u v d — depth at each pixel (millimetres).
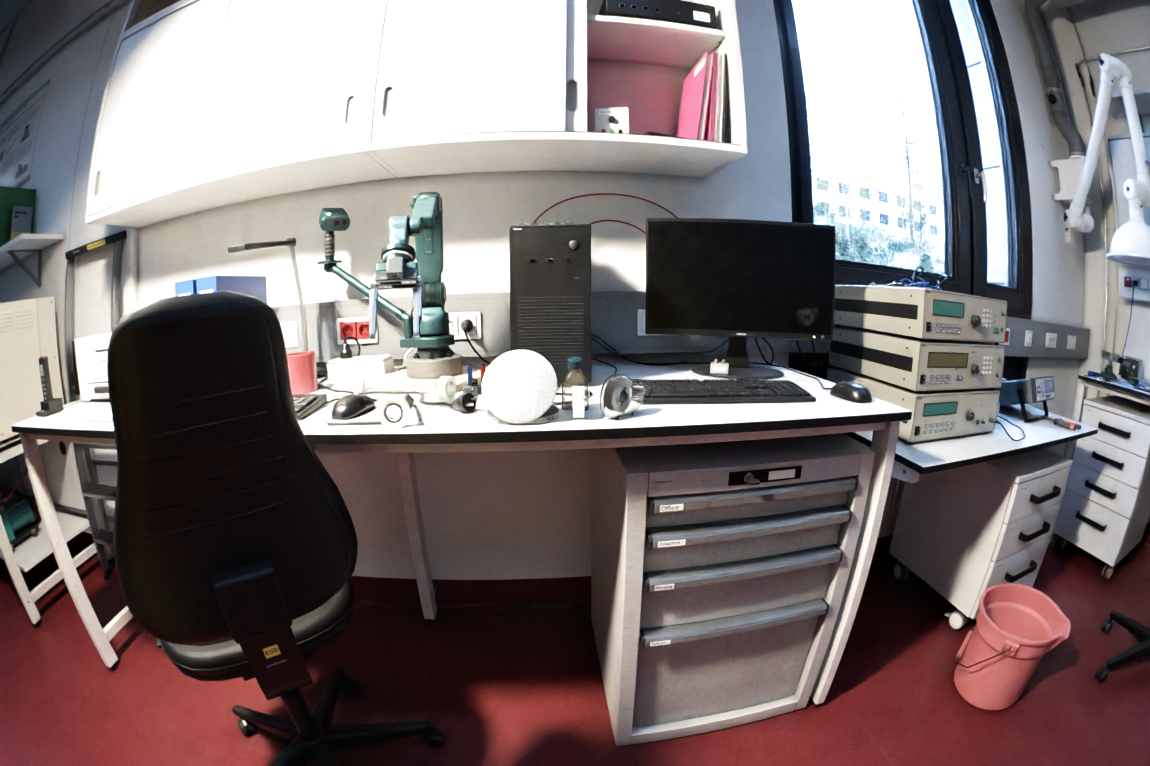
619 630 947
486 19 968
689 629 945
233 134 953
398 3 923
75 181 1069
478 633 1470
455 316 1364
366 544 1558
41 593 836
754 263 1180
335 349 1347
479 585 1634
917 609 1397
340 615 717
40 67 782
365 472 1505
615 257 1459
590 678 1274
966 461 942
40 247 1048
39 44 712
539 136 1050
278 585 538
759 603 974
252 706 947
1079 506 1336
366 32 949
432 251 1076
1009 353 1659
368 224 1347
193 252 1268
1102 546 1146
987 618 892
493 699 1171
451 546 1593
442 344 1131
